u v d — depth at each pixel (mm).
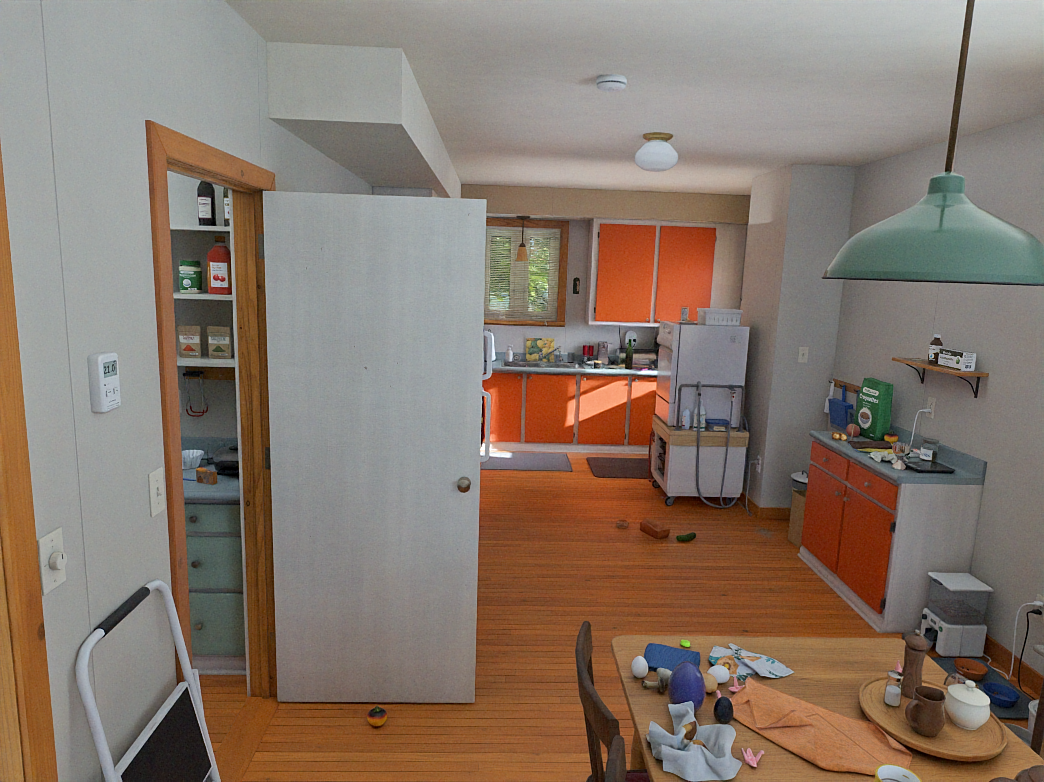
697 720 1675
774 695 1782
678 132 3926
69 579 1441
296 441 2703
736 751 1571
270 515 2796
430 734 2738
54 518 1386
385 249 2591
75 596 1464
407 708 2892
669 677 1710
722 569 4368
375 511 2763
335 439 2707
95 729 1465
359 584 2814
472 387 2693
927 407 3998
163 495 1832
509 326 7376
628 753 2670
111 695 1615
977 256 1125
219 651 3069
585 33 2342
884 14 2086
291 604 2817
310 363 2653
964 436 3686
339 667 2872
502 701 2961
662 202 6810
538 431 7011
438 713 2867
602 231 6917
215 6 2092
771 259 5188
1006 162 3435
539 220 7181
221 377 3400
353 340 2644
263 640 2875
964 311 3713
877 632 3652
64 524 1419
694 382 5418
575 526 5015
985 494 3518
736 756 1554
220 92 2146
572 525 5032
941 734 1607
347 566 2798
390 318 2635
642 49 2489
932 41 2305
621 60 2627
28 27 1272
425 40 2473
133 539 1695
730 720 1655
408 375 2675
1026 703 3071
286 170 2830
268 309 2612
